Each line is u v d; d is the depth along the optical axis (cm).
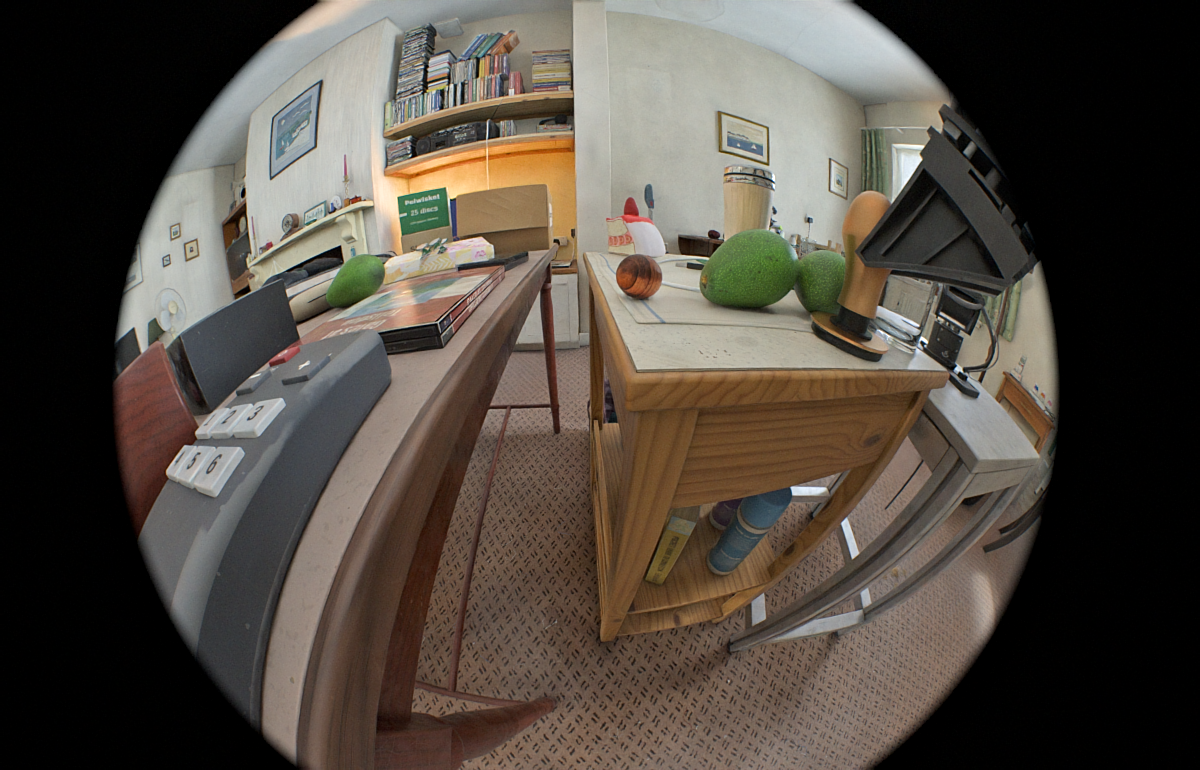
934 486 11.8
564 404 132.8
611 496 52.6
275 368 6.6
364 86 65.4
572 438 113.1
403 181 138.4
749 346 12.5
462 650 45.9
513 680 41.1
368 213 118.2
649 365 10.8
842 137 112.2
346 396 6.8
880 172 103.5
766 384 10.7
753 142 134.4
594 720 33.2
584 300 173.5
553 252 61.2
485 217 51.1
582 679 42.3
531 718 17.9
